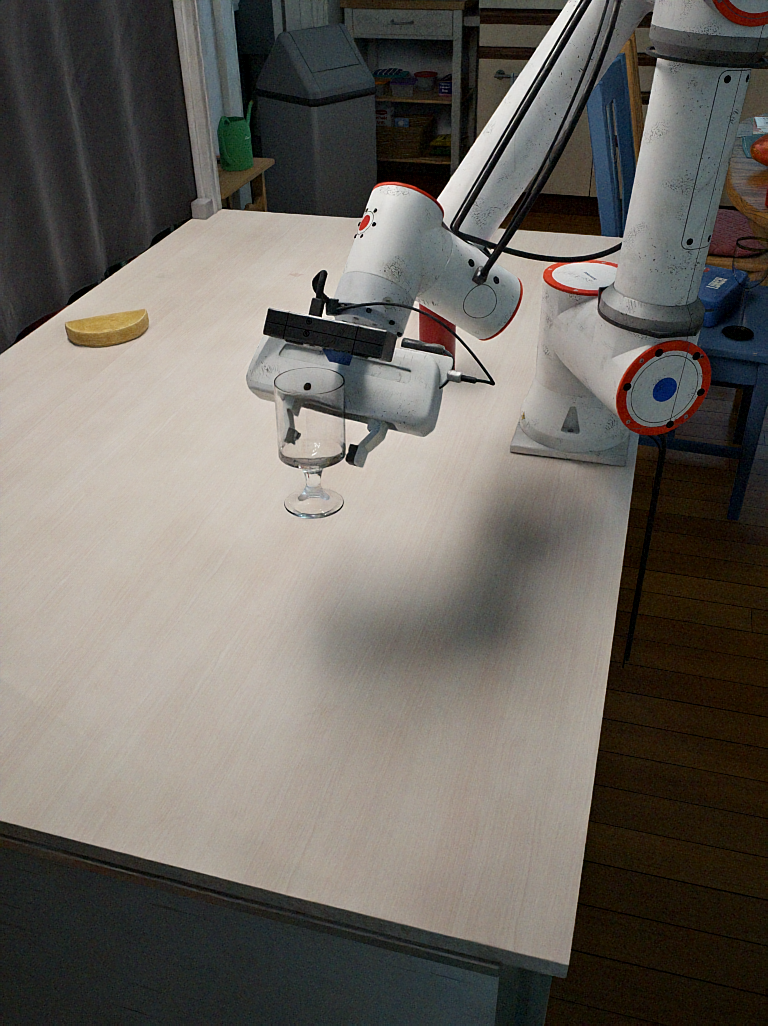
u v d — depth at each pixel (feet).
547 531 3.649
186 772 2.718
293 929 4.070
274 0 13.210
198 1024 3.736
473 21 13.816
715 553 7.430
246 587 3.405
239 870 2.449
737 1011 4.478
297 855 2.484
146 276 5.982
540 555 3.525
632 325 3.338
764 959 4.688
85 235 5.737
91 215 5.767
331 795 2.642
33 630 3.235
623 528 3.655
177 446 4.233
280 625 3.233
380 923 2.344
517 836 2.518
